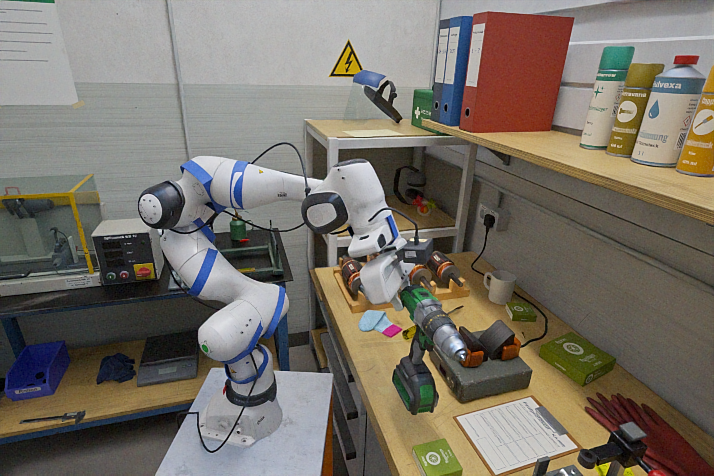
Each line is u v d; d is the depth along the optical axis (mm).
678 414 962
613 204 1116
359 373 1060
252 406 1026
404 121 1929
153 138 1785
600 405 960
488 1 1561
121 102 1698
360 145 1492
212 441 1052
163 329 2160
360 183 770
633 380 1064
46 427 1590
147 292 1487
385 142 1515
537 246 1421
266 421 1062
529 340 1196
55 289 1476
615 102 954
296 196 956
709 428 929
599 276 1182
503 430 901
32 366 1856
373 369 1075
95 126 1705
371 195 776
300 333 2424
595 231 1162
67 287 1486
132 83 1682
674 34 942
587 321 1239
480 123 1196
